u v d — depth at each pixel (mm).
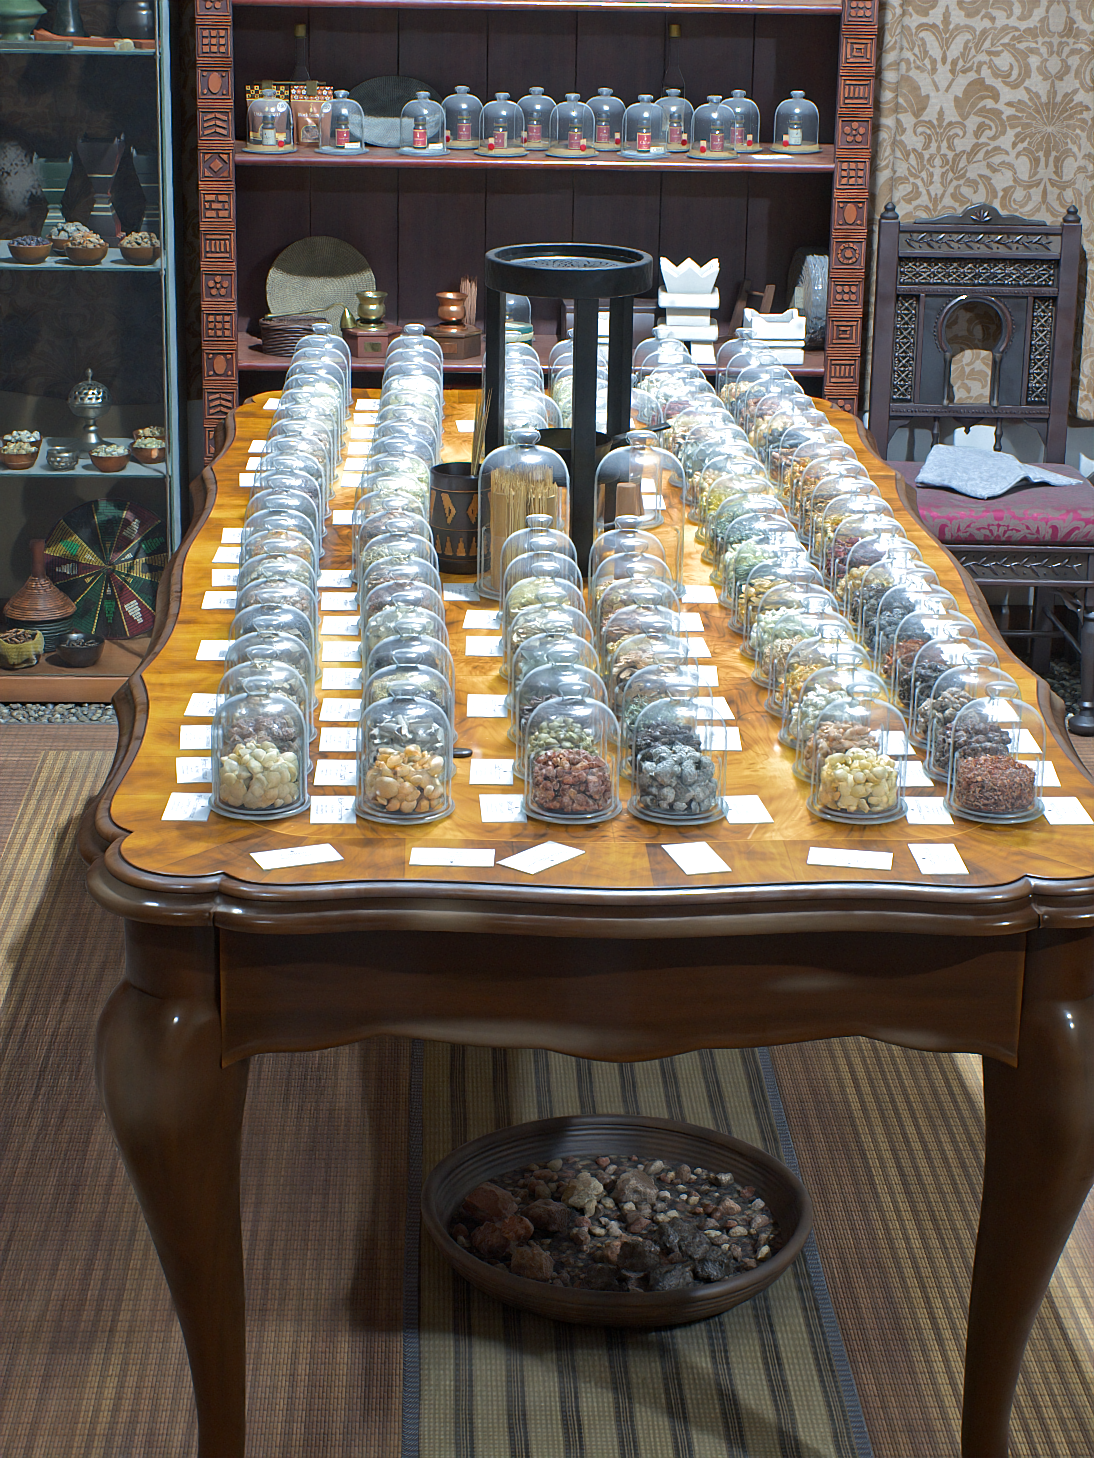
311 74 5508
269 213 5588
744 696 3059
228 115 5226
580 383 3428
